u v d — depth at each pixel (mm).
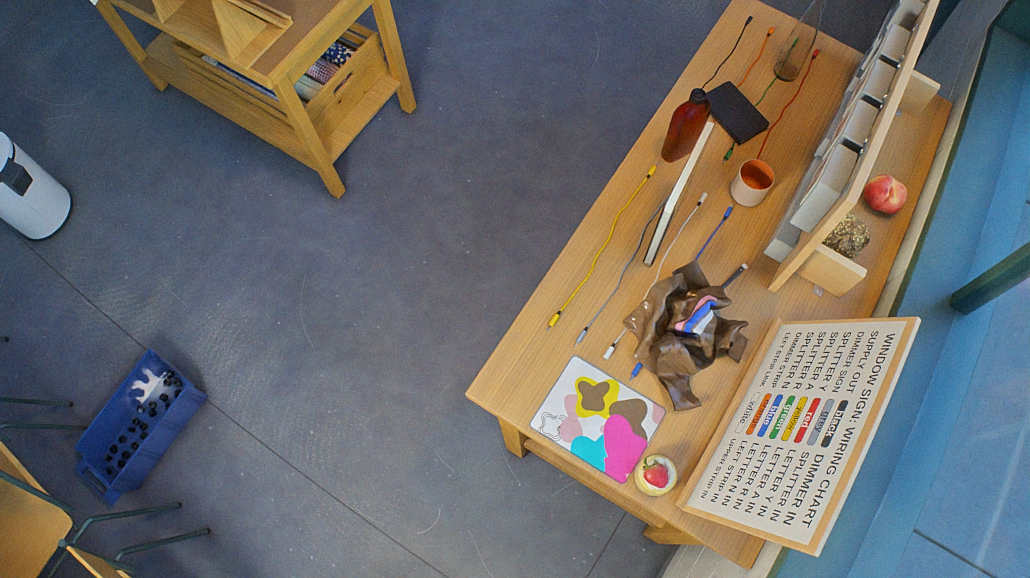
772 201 1451
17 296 2314
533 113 2567
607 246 1414
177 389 2180
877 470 1101
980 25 1636
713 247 1411
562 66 2650
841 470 965
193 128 2572
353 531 2017
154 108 2617
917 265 1241
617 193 1460
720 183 1468
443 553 1993
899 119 1534
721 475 1173
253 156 2516
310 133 2066
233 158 2514
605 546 1996
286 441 2119
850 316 1352
